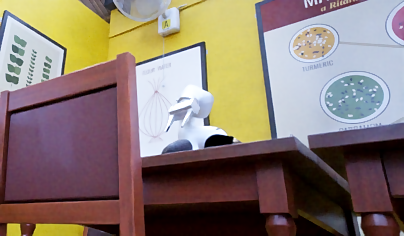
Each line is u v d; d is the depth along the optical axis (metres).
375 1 1.933
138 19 2.831
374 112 1.755
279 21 2.247
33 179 0.948
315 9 2.128
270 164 0.892
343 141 0.776
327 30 2.040
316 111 1.924
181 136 1.592
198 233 1.505
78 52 2.964
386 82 1.768
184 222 1.562
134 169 0.766
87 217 0.806
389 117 1.709
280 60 2.153
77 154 0.878
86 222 0.804
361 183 0.765
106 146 0.830
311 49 2.059
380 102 1.754
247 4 2.467
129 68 0.839
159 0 2.642
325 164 0.946
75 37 2.984
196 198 0.995
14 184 0.989
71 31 2.969
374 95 1.780
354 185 0.772
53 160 0.922
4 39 2.459
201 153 0.973
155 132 2.548
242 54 2.353
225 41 2.473
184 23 2.769
